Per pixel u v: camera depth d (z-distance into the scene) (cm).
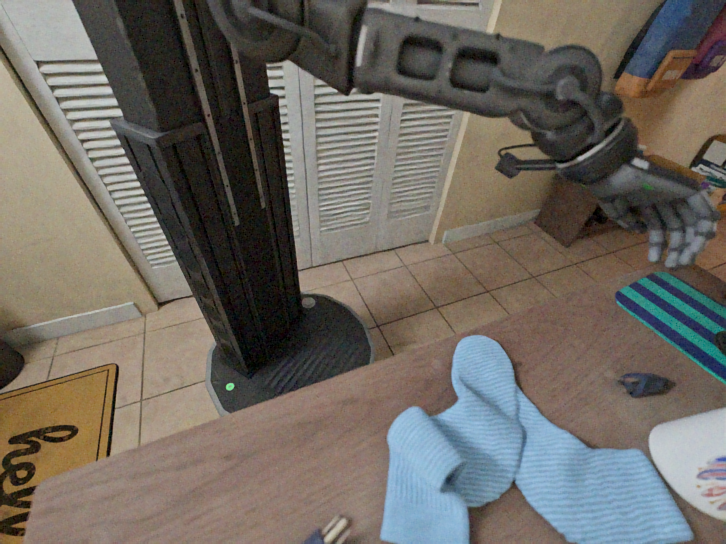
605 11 123.6
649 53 130.7
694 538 26.7
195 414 108.4
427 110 128.0
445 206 163.5
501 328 41.0
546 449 29.5
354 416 32.1
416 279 161.0
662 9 124.9
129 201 106.3
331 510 26.5
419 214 164.8
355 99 112.4
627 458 29.9
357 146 126.3
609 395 35.4
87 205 99.2
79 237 104.7
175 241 62.0
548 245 187.6
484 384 34.4
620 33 133.3
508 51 25.6
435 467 24.7
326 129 116.6
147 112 43.8
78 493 26.3
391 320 141.7
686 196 29.0
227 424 30.8
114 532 24.7
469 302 152.1
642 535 25.9
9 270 103.2
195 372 118.9
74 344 123.9
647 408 34.6
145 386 114.1
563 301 45.1
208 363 95.0
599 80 25.8
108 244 109.9
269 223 73.5
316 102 108.0
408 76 28.5
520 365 37.4
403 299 150.8
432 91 27.7
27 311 114.8
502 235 191.8
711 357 39.7
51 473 93.5
